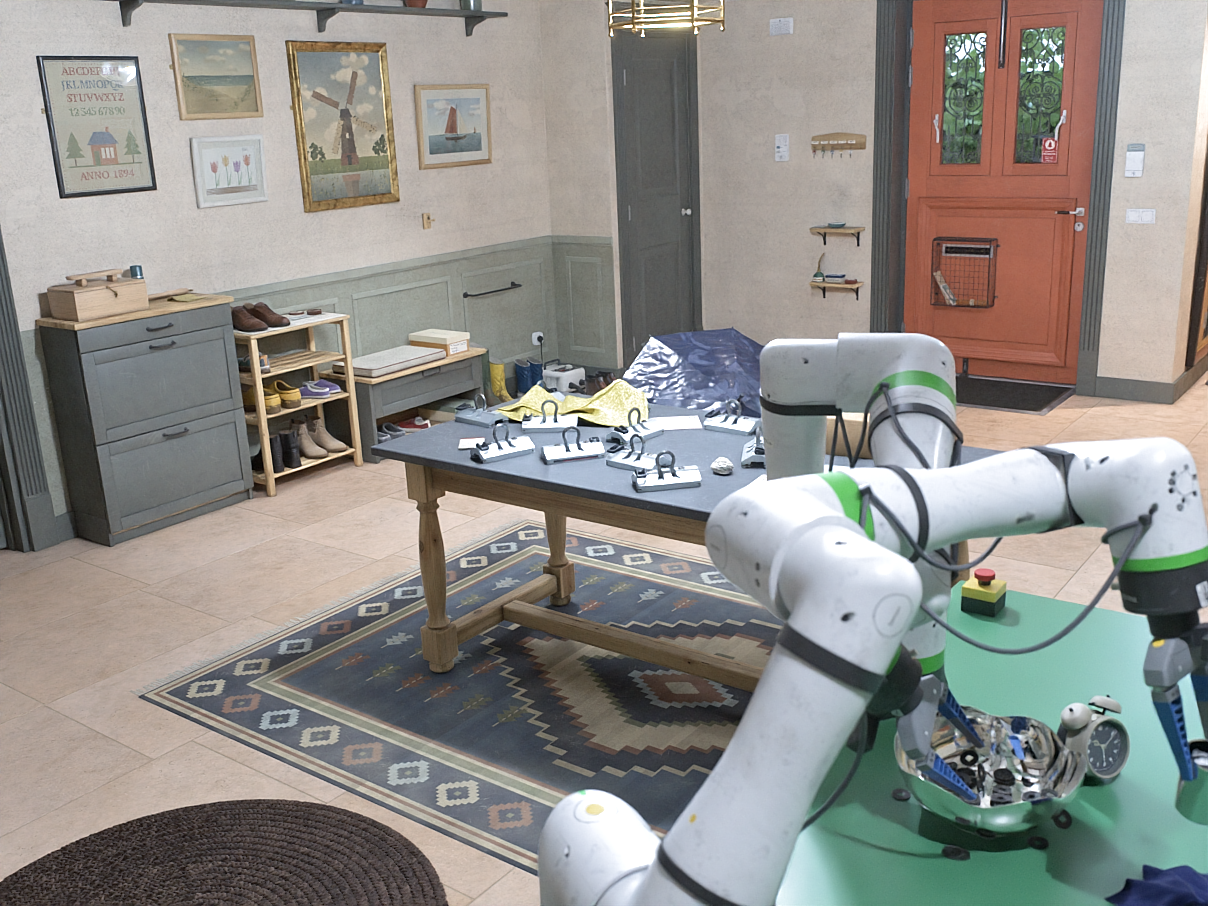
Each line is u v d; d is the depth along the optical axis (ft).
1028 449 4.708
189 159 18.047
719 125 26.086
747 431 11.628
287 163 19.511
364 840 9.699
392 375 20.179
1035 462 4.605
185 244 18.188
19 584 15.615
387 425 21.288
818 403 5.990
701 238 27.013
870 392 5.806
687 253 26.625
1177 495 4.244
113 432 16.568
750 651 12.745
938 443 5.359
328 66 19.855
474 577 15.118
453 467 11.227
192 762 11.056
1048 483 4.566
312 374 20.308
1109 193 21.563
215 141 18.230
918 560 4.807
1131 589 4.376
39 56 15.938
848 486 4.262
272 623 14.054
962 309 24.422
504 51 23.313
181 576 15.641
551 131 24.533
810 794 3.674
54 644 13.737
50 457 16.901
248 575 15.572
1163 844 5.271
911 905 4.948
